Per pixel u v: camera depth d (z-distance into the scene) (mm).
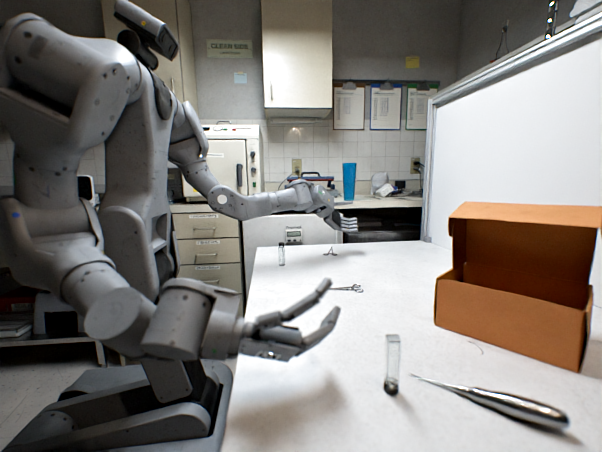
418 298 795
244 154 1471
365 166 2146
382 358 533
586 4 855
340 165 2128
